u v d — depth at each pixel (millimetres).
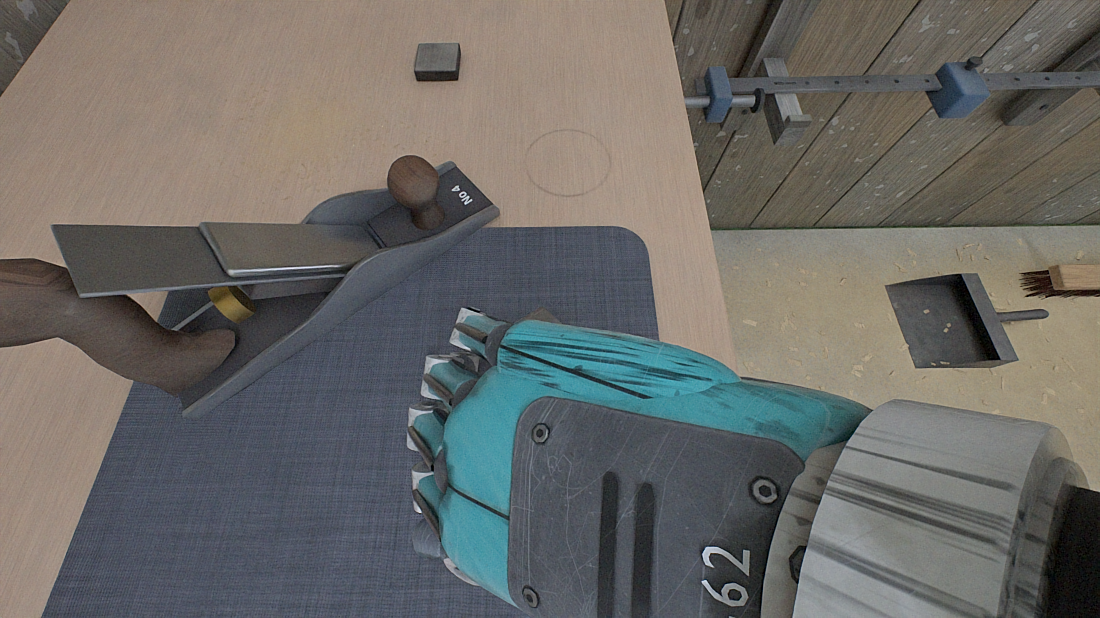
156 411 279
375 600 235
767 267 1284
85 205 352
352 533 248
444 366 105
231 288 261
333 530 249
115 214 348
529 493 65
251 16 451
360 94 400
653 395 63
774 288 1255
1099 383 1126
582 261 320
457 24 440
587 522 58
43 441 275
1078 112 937
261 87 406
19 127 390
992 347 1145
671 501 52
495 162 364
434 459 89
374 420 275
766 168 1095
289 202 350
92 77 416
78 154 376
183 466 265
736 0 720
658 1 450
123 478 263
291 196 352
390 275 300
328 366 290
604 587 56
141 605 236
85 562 245
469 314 104
